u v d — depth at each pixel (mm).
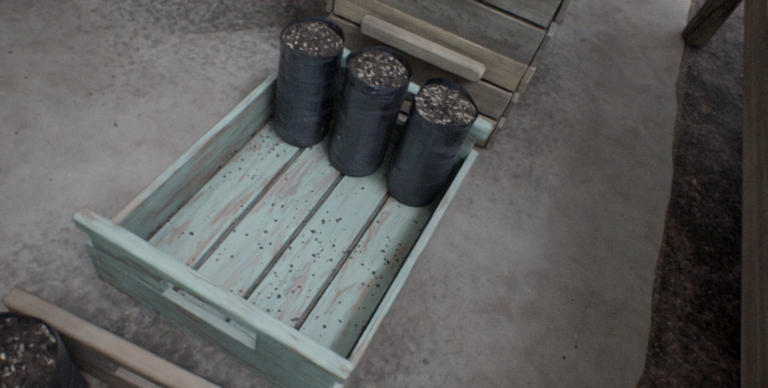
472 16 784
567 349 764
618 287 846
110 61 897
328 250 763
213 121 869
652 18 1357
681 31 1354
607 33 1272
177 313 635
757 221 709
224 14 1024
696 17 1299
